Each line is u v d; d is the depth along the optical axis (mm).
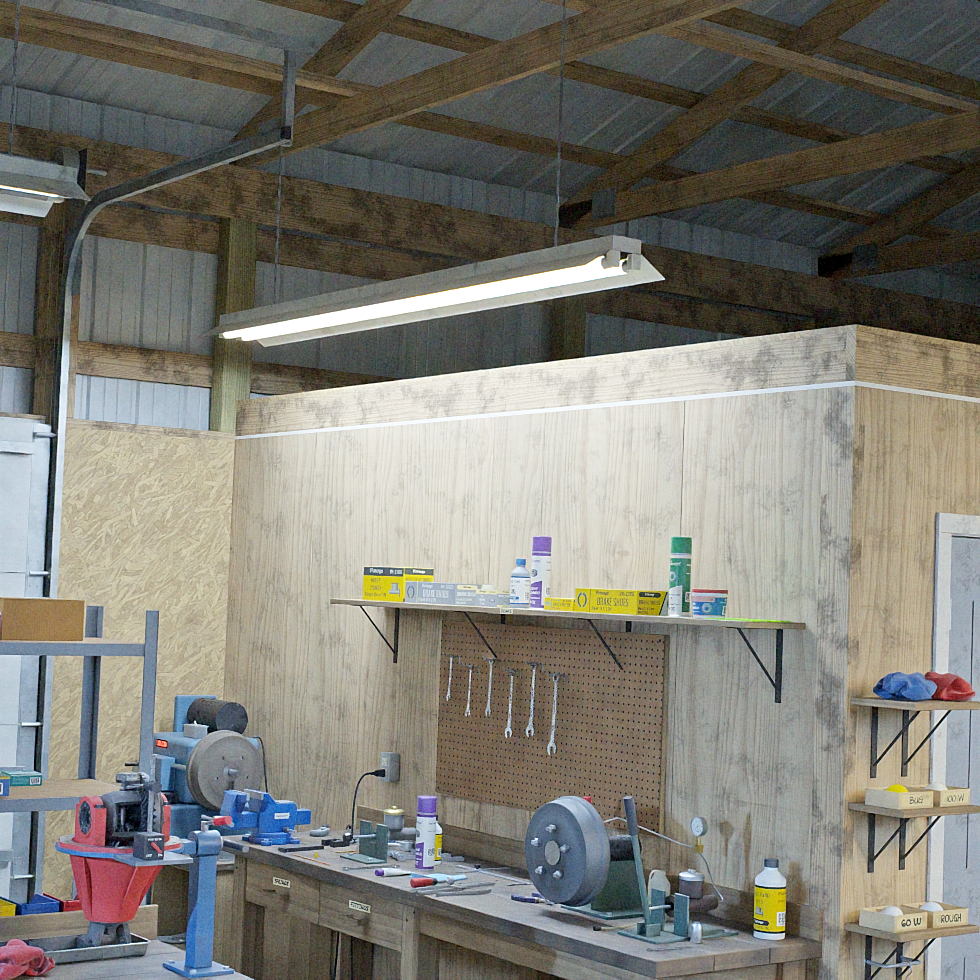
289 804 6543
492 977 6253
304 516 7464
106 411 7789
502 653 6278
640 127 8752
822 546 5140
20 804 4651
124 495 7674
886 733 5129
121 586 7658
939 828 5236
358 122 7274
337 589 7222
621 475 5865
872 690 5098
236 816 6415
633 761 5695
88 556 7573
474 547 6492
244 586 7836
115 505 7649
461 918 5375
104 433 7625
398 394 6954
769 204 9790
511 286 5756
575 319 9150
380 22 7189
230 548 7958
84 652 4762
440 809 6562
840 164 7728
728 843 5370
